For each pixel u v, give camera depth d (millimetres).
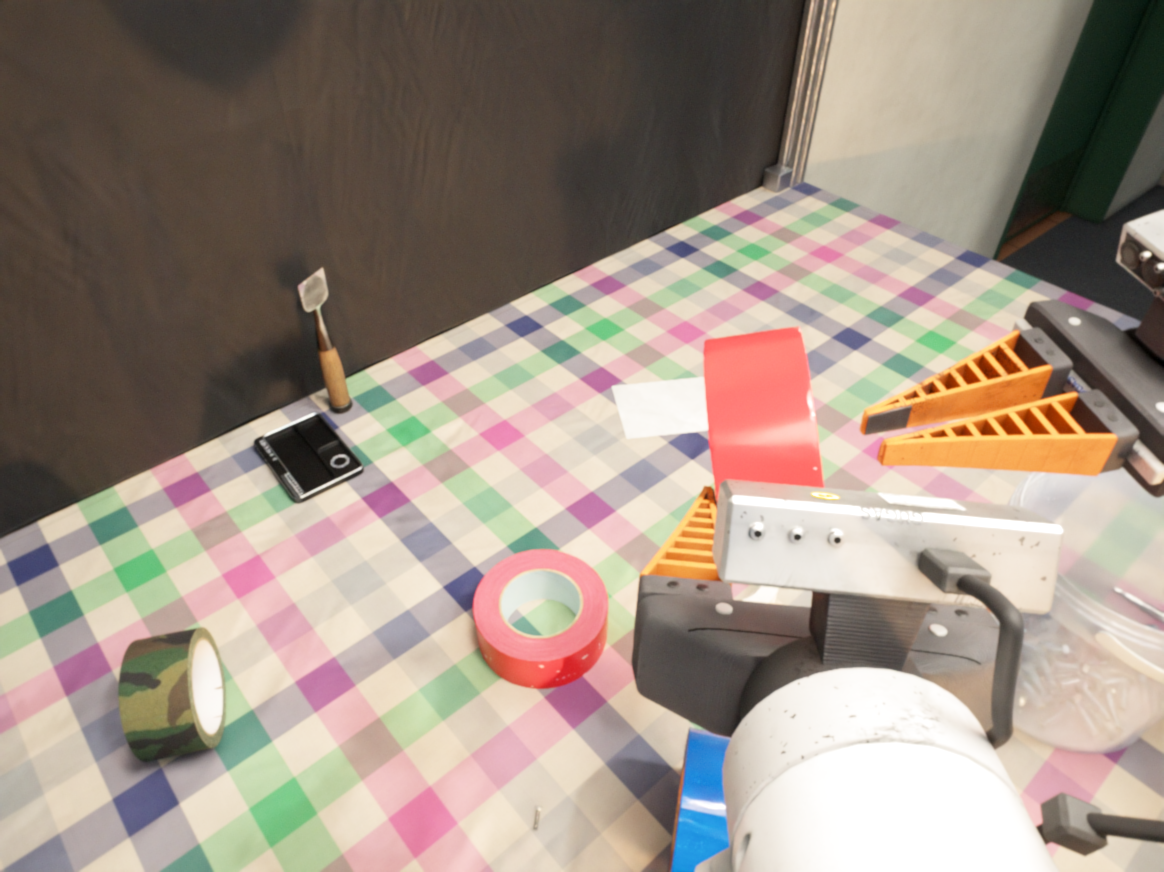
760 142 1463
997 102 2055
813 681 220
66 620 823
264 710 750
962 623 278
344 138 930
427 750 722
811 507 220
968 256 1341
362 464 972
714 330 1190
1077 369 441
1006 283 1281
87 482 939
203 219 873
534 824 672
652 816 679
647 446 1009
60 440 893
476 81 1004
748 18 1273
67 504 939
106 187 794
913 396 442
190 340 936
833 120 1626
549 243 1241
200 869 650
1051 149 2865
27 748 724
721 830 549
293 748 723
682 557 326
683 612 274
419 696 760
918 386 440
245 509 933
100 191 792
